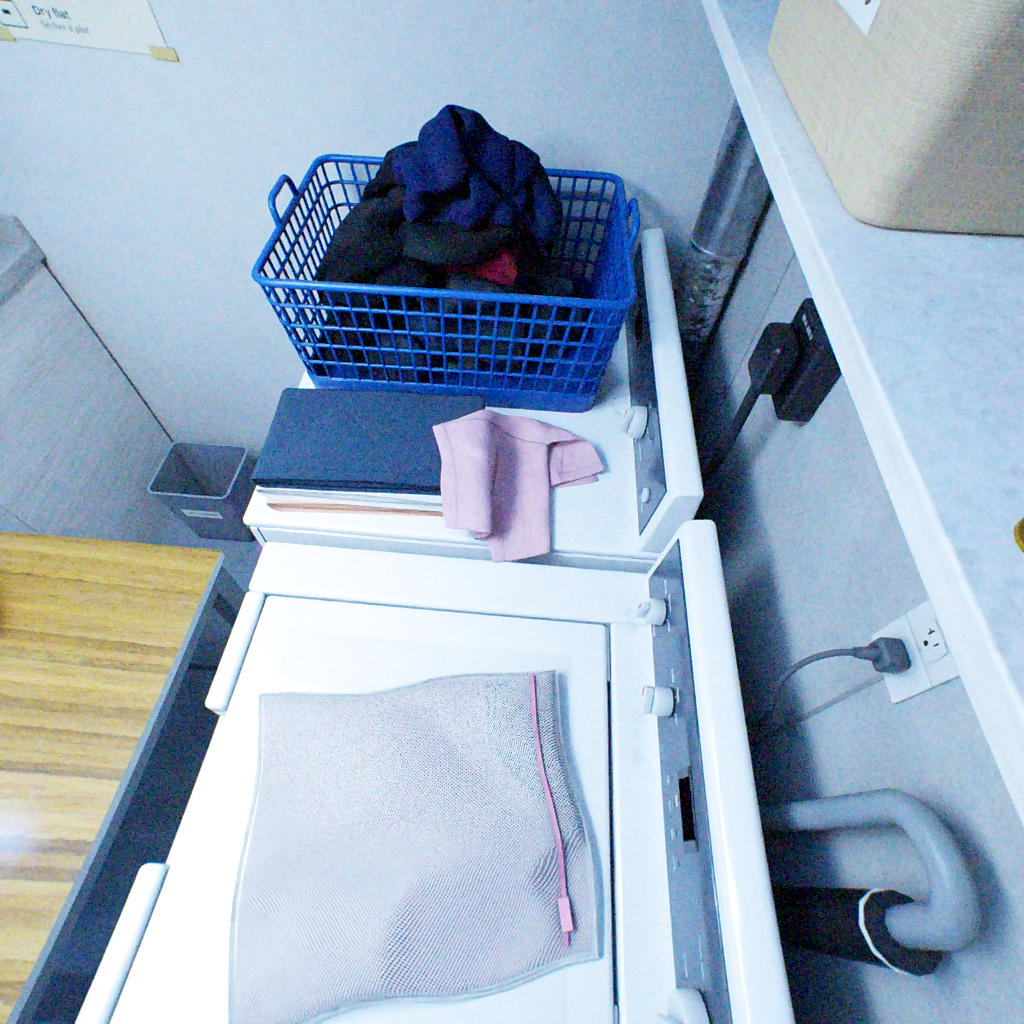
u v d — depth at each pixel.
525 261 0.987
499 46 0.952
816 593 0.696
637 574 0.866
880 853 0.546
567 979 0.589
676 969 0.575
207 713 1.587
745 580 0.915
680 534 0.736
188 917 0.607
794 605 0.748
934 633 0.490
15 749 0.820
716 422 1.120
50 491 1.437
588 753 0.716
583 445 0.978
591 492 0.951
